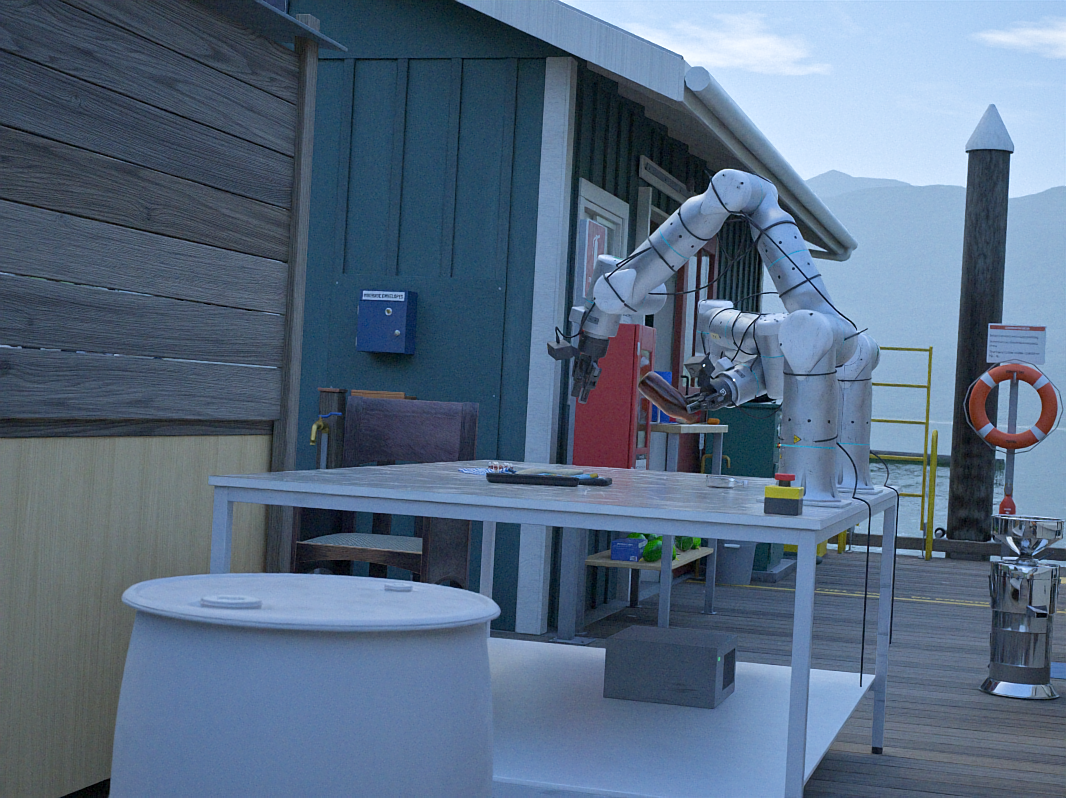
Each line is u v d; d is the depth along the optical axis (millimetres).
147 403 3877
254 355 4406
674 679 4364
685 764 3644
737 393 4384
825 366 3760
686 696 4354
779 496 3350
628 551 7314
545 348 7175
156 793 1961
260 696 1921
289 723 1916
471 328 7284
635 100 8035
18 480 3448
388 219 7418
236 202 4260
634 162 8560
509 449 7248
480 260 7298
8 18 3276
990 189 12552
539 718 4079
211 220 4134
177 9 3917
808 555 3256
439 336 7323
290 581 2293
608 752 3725
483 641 2114
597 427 6846
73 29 3499
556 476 3993
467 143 7323
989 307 12547
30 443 3483
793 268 3873
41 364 3449
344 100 7464
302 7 7526
